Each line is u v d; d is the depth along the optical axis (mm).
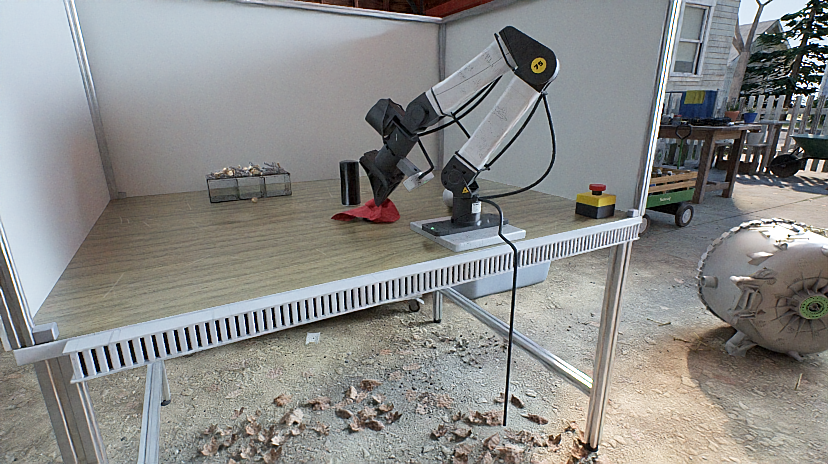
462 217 889
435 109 844
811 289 1643
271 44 1408
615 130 1104
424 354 1790
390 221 1017
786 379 1630
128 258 788
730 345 1789
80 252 822
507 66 778
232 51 1357
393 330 1980
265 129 1466
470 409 1438
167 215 1095
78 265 755
